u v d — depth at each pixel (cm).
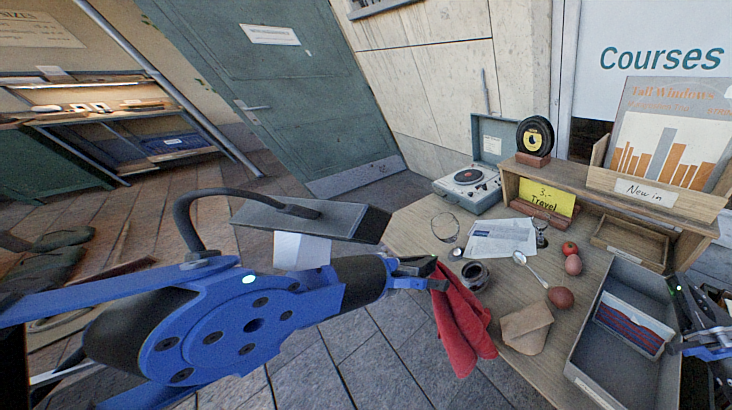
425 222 84.9
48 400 92.2
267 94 171.8
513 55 107.6
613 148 63.1
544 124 70.2
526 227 81.7
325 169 217.9
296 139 193.7
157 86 281.4
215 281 10.4
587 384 35.8
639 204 55.6
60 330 115.0
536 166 75.7
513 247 72.4
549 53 113.4
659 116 53.6
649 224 74.5
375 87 220.0
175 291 10.4
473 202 84.2
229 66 153.4
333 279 15.9
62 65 235.1
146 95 277.4
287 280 13.0
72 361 10.7
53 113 222.5
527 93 114.9
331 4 185.7
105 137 265.1
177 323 9.3
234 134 343.2
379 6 143.1
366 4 163.8
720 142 48.5
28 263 146.4
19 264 146.7
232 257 12.2
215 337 10.1
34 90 228.4
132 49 186.0
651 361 44.4
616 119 59.8
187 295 10.1
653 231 73.2
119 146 272.9
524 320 47.8
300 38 177.5
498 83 124.1
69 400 92.3
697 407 48.9
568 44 106.6
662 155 56.3
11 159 205.7
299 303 13.3
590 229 80.5
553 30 107.2
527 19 94.2
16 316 7.5
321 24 185.2
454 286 34.6
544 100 124.9
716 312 26.0
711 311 26.1
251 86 164.1
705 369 51.5
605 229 79.4
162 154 269.8
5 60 214.9
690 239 57.4
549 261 67.5
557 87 122.2
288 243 14.6
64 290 8.9
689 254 53.6
